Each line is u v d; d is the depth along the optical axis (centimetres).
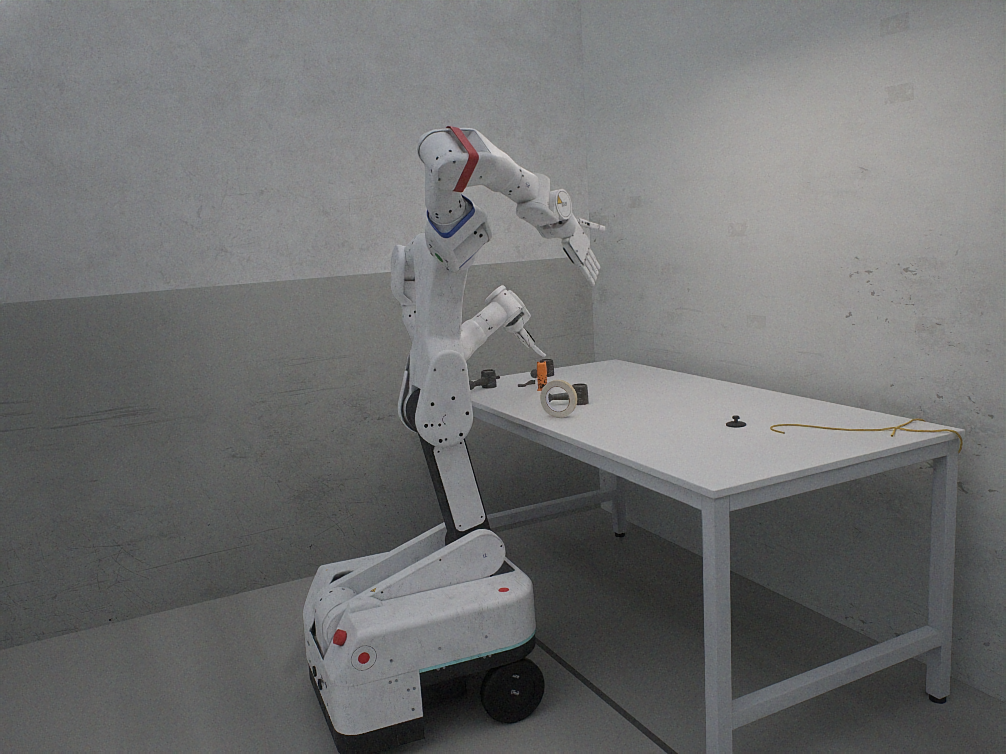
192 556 326.1
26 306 290.1
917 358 245.0
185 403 317.7
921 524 251.1
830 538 283.3
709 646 196.4
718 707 196.9
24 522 298.4
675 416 256.0
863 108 250.1
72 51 286.6
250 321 324.5
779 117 279.1
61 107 287.2
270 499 336.9
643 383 308.6
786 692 206.7
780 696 205.9
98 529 309.6
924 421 234.2
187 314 313.9
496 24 354.2
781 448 215.7
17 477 295.6
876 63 244.3
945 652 233.3
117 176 297.6
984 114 218.3
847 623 281.6
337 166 331.9
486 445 377.8
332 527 350.2
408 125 342.7
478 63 352.8
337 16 324.5
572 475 400.7
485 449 377.8
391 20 334.1
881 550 265.3
